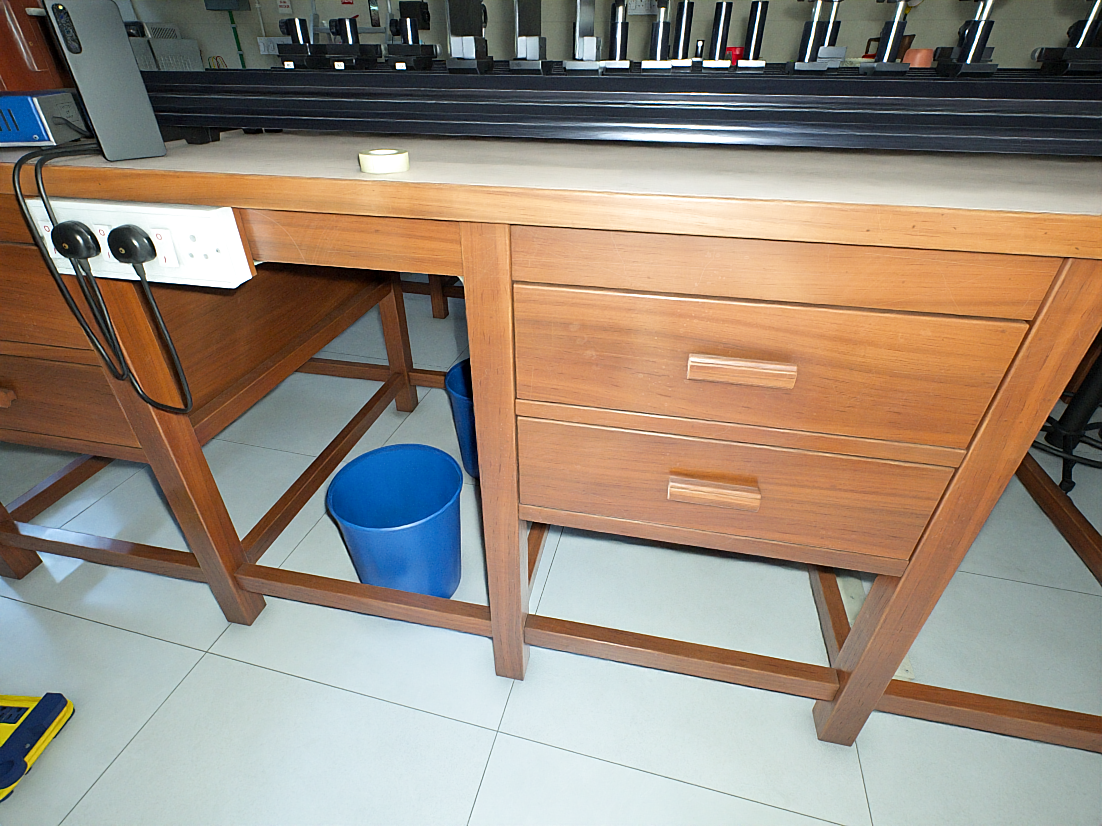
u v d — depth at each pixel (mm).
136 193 618
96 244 643
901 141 539
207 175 589
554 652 1081
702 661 912
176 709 983
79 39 585
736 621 1142
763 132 559
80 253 633
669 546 1316
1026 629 1130
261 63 3491
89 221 633
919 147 538
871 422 615
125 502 1433
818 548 725
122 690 1011
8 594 1188
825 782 890
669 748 932
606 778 893
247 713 978
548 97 601
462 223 586
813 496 683
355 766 906
